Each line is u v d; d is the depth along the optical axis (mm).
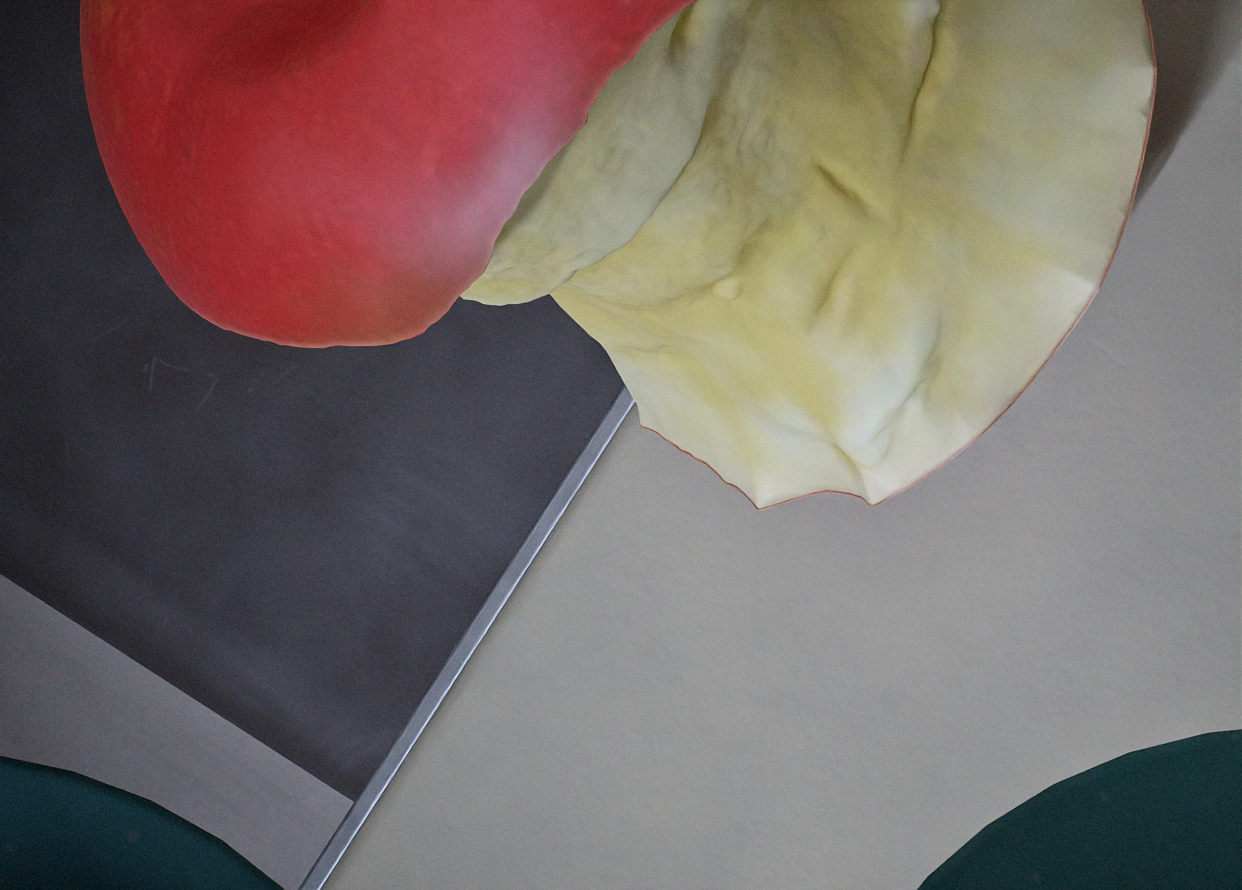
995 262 246
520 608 280
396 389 594
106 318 611
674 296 241
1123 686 266
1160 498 268
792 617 274
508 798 278
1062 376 272
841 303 245
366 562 590
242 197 218
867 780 270
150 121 225
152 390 606
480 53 209
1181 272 271
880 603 272
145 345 608
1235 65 273
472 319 593
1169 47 274
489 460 588
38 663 1119
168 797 1099
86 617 610
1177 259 271
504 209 211
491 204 211
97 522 605
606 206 224
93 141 618
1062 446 271
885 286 245
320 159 214
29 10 626
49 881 116
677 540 278
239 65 219
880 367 245
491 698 280
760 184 236
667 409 264
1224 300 270
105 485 606
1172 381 269
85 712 1111
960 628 270
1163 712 265
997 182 246
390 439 593
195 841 118
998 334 247
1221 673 265
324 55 214
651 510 279
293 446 598
